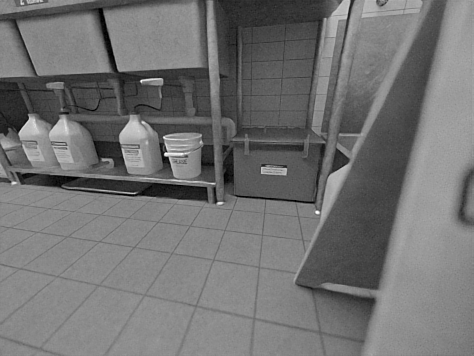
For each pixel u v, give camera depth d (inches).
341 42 42.43
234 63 48.51
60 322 17.75
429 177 5.90
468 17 5.27
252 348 15.67
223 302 19.22
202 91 52.77
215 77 27.79
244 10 34.94
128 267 23.41
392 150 9.86
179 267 23.29
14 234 29.57
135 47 28.96
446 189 5.85
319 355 15.17
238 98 48.19
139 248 26.36
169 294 20.10
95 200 39.12
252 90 50.04
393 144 9.67
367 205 12.35
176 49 27.89
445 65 5.53
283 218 32.26
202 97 53.39
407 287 6.40
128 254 25.37
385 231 13.44
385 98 8.51
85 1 26.07
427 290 6.29
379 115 8.98
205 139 57.96
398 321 6.59
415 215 6.10
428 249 6.14
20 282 21.73
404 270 6.36
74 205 37.40
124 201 38.53
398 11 38.77
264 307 18.70
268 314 18.09
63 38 30.70
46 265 23.91
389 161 10.25
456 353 6.33
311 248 16.34
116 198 39.76
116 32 28.67
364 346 15.67
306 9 35.00
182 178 36.68
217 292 20.22
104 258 24.80
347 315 17.89
